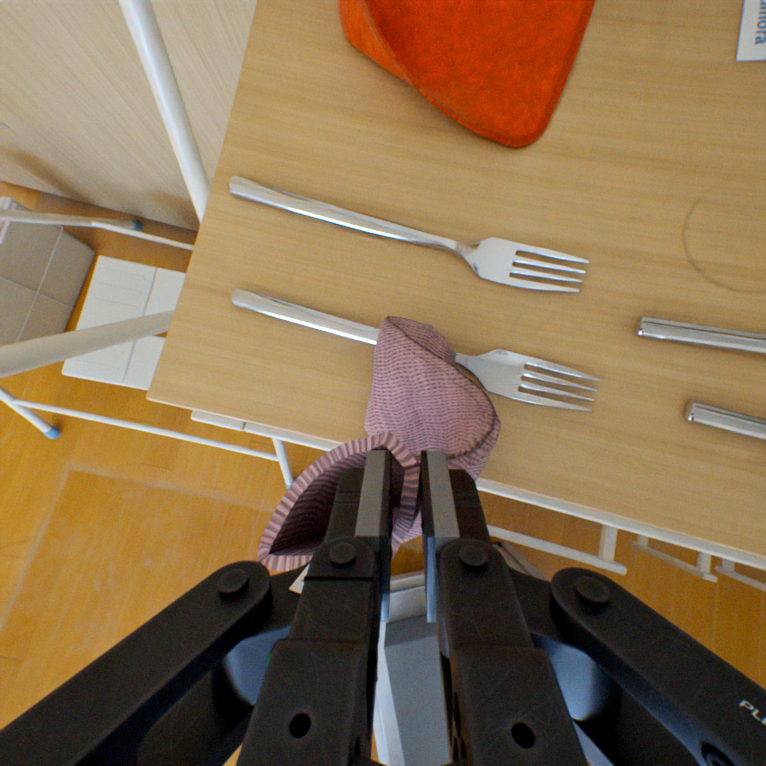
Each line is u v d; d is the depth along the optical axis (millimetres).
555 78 277
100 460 1117
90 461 1118
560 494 246
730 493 243
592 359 256
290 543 146
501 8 281
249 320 267
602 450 248
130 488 1105
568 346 257
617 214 267
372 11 273
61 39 649
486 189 273
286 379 261
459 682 62
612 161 271
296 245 272
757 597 1024
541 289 258
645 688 67
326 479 144
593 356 256
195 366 264
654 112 274
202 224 276
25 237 1013
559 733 56
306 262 271
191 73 631
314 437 256
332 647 65
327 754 54
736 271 260
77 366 923
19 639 1069
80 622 1068
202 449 1111
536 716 57
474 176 274
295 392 259
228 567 86
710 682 67
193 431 1118
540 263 261
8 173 1153
